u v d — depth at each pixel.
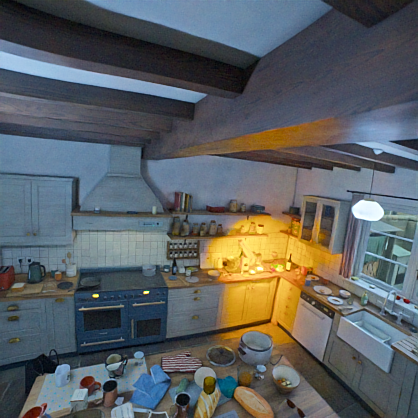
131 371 1.549
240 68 0.686
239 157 3.299
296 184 4.205
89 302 2.545
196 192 3.499
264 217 4.056
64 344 2.520
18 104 1.182
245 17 0.448
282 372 1.595
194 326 3.174
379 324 2.508
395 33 0.302
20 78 0.821
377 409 2.144
